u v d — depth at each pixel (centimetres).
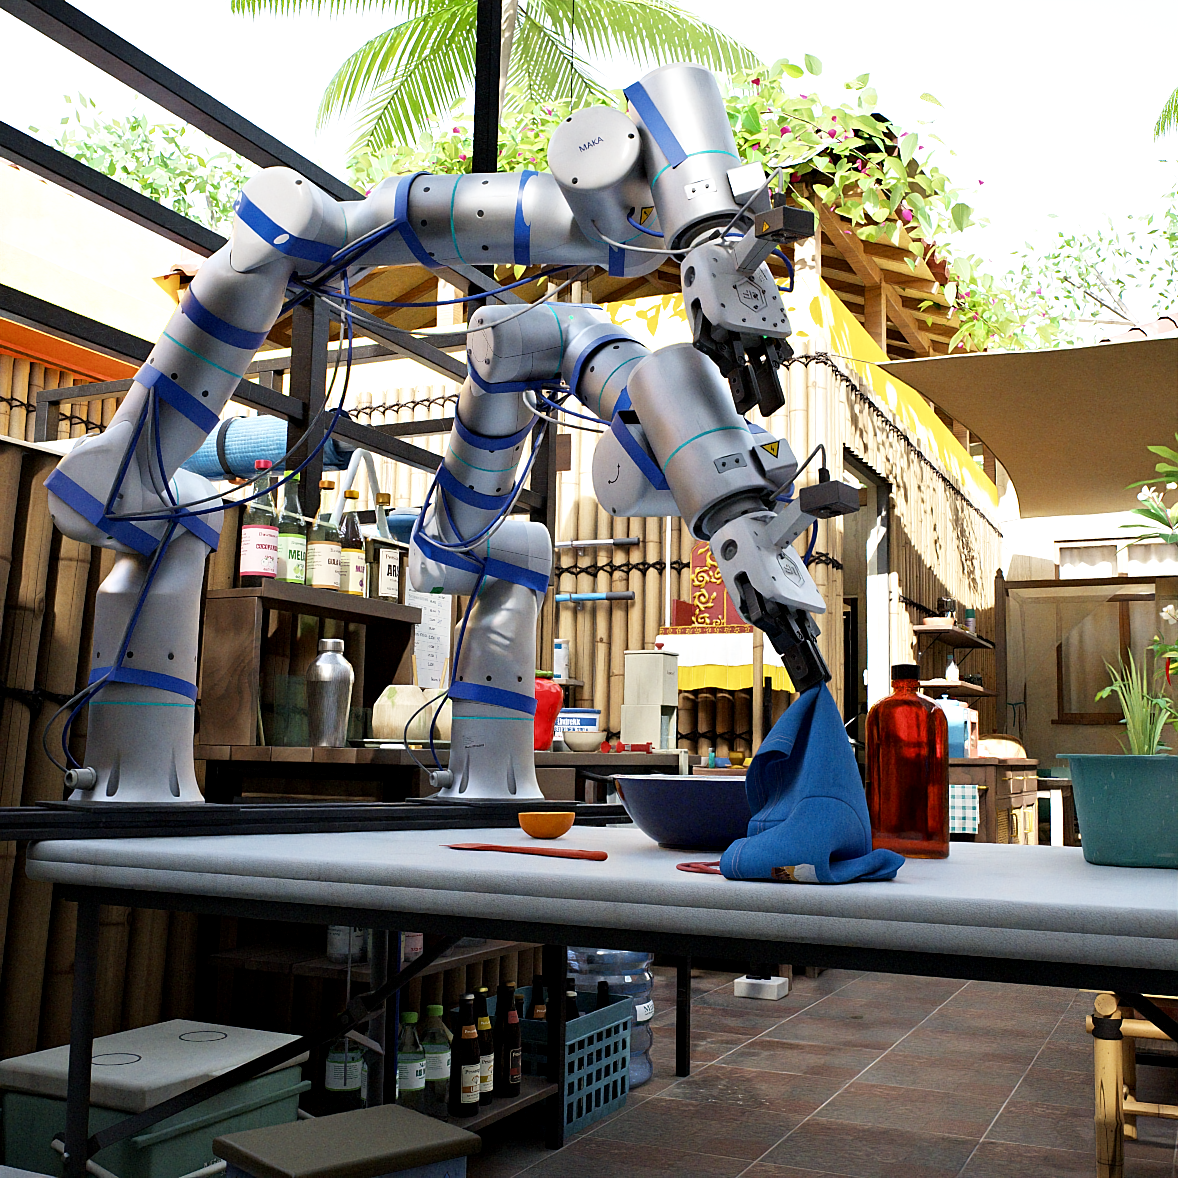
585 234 149.4
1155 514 516.5
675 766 352.4
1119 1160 263.1
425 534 193.3
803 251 561.7
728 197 132.9
